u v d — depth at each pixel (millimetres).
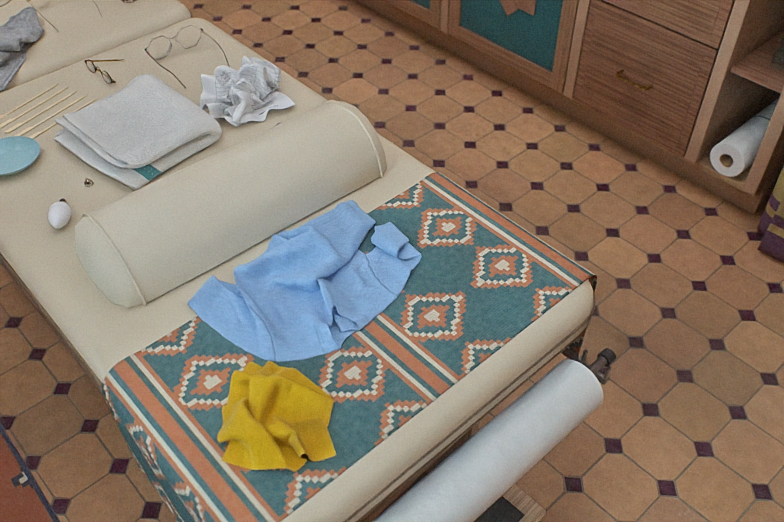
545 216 2425
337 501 994
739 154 2288
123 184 1436
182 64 1724
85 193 1420
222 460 1028
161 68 1713
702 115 2294
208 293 1223
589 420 1906
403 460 1044
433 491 1108
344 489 1004
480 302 1221
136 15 1882
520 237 1317
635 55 2366
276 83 1608
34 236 1341
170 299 1235
